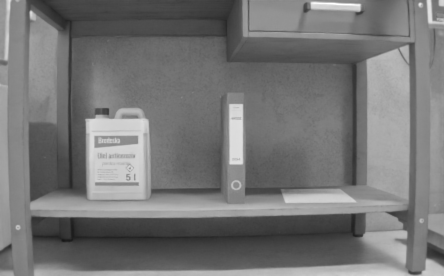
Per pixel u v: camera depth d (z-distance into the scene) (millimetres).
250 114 1830
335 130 1854
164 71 1805
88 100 1788
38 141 1777
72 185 1790
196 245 1707
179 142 1814
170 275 1355
